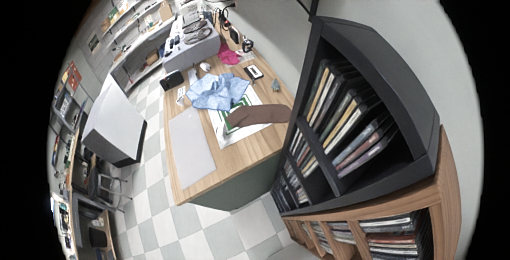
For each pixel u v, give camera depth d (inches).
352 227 8.26
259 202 46.85
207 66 23.86
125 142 39.30
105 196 41.22
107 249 25.09
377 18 5.13
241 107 20.73
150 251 36.92
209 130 19.88
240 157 18.53
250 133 19.74
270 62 25.57
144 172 48.56
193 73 23.93
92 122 20.53
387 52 4.33
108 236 27.97
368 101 6.17
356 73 6.75
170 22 50.82
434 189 2.02
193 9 39.74
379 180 5.04
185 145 18.99
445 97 2.43
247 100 21.82
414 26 2.53
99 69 37.50
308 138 10.47
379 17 4.91
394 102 3.22
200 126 20.12
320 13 9.86
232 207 38.11
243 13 25.12
